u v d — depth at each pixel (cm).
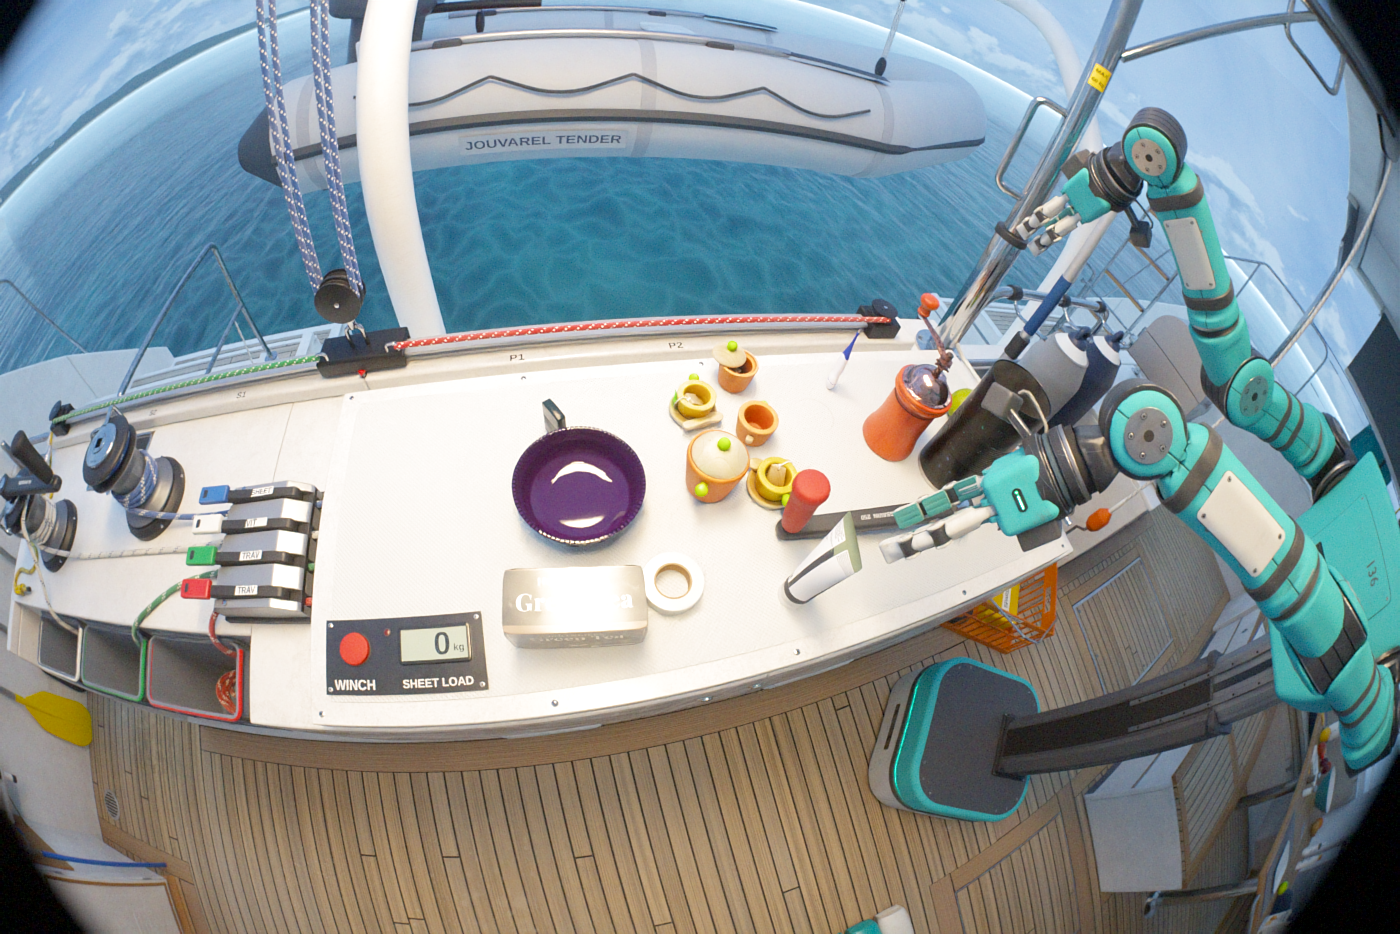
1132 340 126.5
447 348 65.3
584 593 41.5
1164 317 99.7
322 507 48.3
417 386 61.3
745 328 77.8
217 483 49.8
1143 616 147.1
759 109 123.6
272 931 43.0
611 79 107.4
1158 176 24.8
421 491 52.3
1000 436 52.2
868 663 128.7
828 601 52.4
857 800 103.1
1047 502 27.4
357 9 97.0
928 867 89.4
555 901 77.9
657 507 56.5
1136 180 27.8
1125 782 87.0
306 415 59.9
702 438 54.0
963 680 102.6
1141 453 21.9
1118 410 23.2
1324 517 20.6
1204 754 67.3
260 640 40.2
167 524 43.1
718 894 84.5
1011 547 60.4
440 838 82.0
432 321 84.3
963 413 57.0
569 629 39.3
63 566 29.9
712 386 69.3
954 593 55.0
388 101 52.0
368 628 41.4
